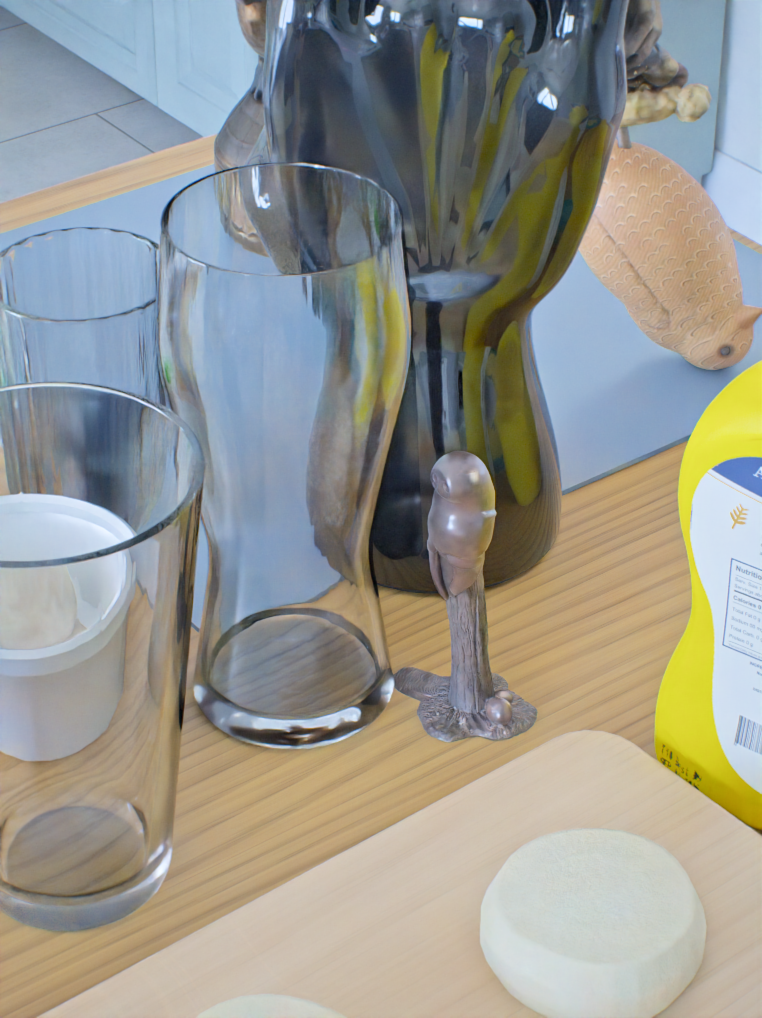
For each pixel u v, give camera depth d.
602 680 0.845
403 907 0.727
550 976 0.679
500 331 0.845
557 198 0.821
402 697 0.837
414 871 0.739
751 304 1.045
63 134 3.217
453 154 0.809
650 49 0.945
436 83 0.794
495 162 0.811
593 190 0.826
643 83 0.956
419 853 0.746
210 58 2.900
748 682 0.756
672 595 0.884
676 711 0.781
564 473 0.942
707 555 0.743
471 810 0.761
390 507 0.866
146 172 1.147
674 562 0.900
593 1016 0.680
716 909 0.726
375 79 0.794
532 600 0.881
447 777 0.804
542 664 0.852
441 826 0.755
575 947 0.680
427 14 0.781
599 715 0.830
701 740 0.777
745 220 2.901
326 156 0.809
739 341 0.985
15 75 3.361
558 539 0.912
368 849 0.747
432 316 0.835
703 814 0.760
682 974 0.685
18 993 0.726
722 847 0.748
